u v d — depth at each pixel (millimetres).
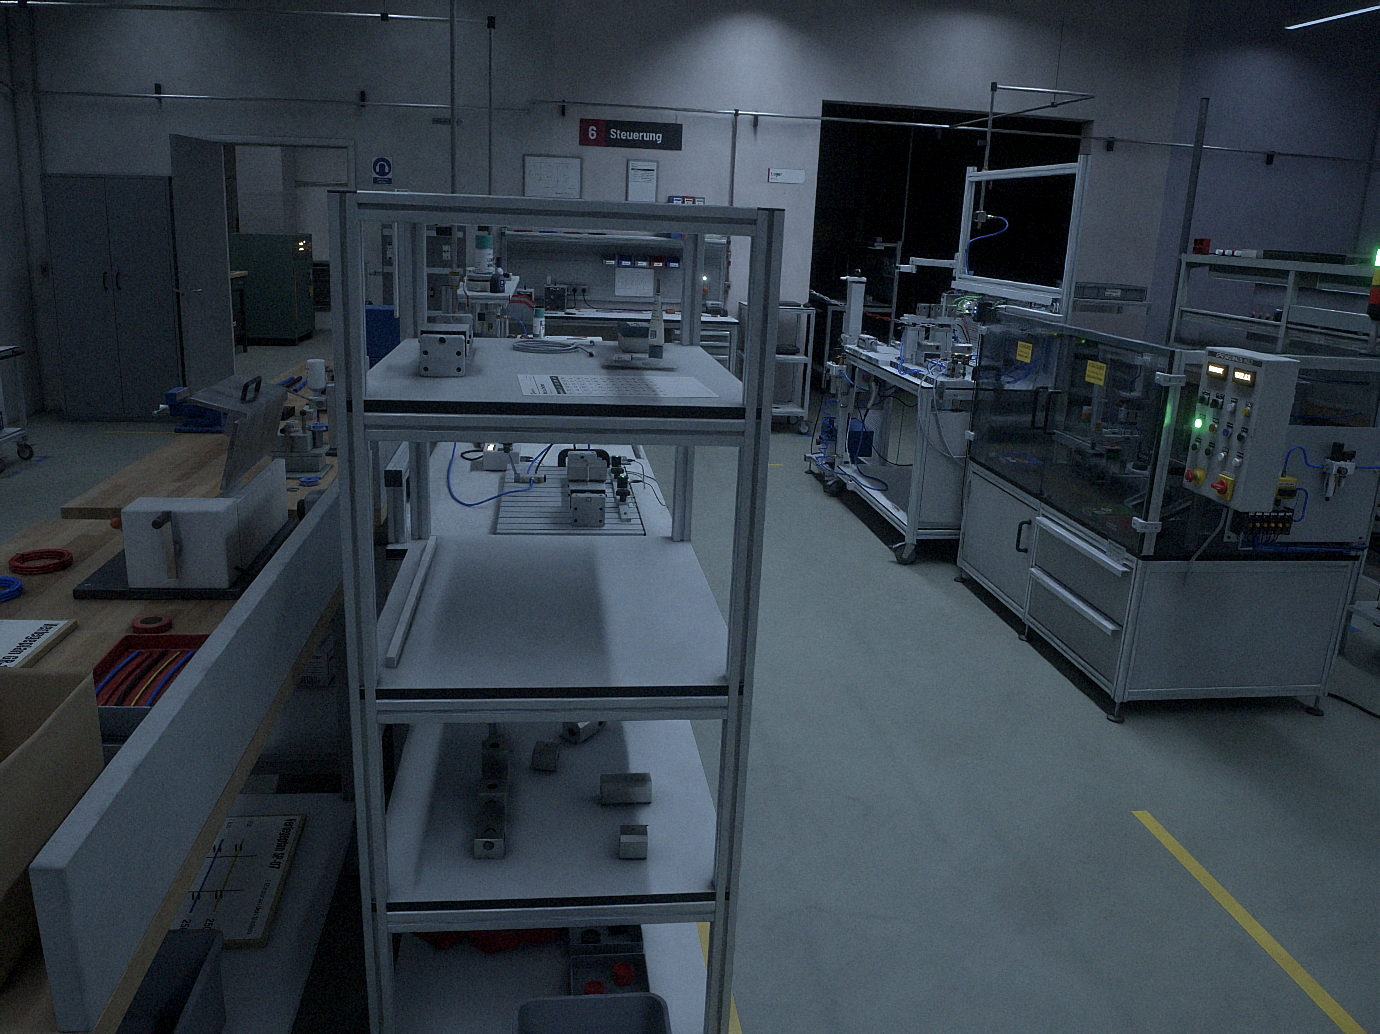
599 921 1721
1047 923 2496
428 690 1574
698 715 1638
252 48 7536
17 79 7386
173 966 1747
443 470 3113
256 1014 1801
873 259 10866
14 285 7536
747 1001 2205
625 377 1738
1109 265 8790
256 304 12093
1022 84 8287
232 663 1302
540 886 1726
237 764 1324
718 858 1716
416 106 7725
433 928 1687
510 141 7942
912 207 14604
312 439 2816
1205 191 8713
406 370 1718
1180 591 3472
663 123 8039
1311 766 3306
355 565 1517
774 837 2818
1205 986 2288
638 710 1634
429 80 7750
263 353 11641
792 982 2268
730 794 1685
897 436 8454
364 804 1611
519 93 7855
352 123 7766
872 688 3770
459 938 2105
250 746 1383
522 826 1897
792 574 4974
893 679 3854
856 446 6524
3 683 1118
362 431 1454
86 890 871
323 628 1848
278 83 7624
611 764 2130
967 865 2723
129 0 7341
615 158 8071
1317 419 4986
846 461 6868
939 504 5102
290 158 12328
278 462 2241
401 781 2027
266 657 1465
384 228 7646
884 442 6417
